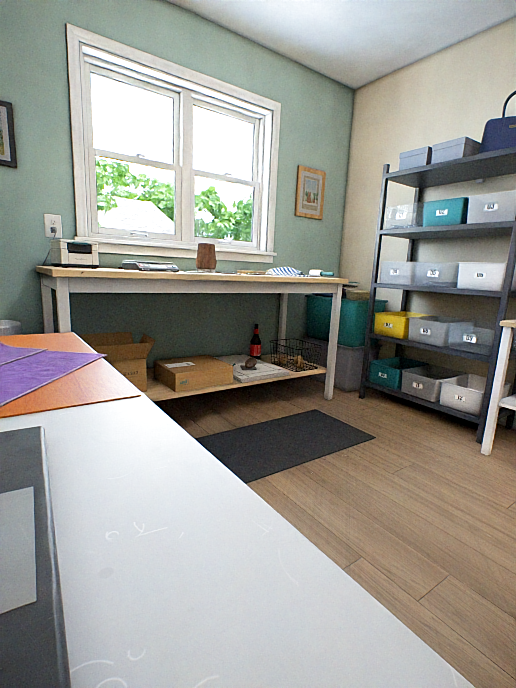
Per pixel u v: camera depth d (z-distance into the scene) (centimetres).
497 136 202.7
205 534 23.5
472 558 124.7
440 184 257.9
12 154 190.0
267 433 211.6
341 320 290.0
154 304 249.8
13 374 52.5
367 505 150.7
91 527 23.7
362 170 314.9
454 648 94.1
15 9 181.5
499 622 101.9
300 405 259.6
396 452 197.1
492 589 112.6
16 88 187.4
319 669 15.8
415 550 127.3
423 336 242.9
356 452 195.1
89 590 19.1
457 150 212.9
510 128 199.1
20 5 182.2
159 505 26.1
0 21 179.2
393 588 111.3
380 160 300.0
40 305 211.6
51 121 198.2
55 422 38.7
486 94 234.3
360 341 289.6
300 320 329.0
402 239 289.8
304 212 306.9
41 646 14.7
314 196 309.8
